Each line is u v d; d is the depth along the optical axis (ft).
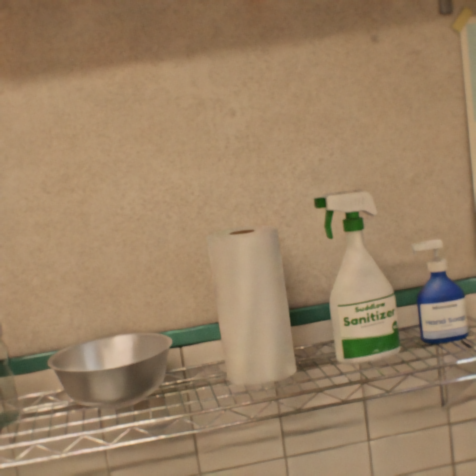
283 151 4.894
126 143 4.752
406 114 4.976
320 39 4.840
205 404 4.998
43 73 4.632
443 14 4.930
